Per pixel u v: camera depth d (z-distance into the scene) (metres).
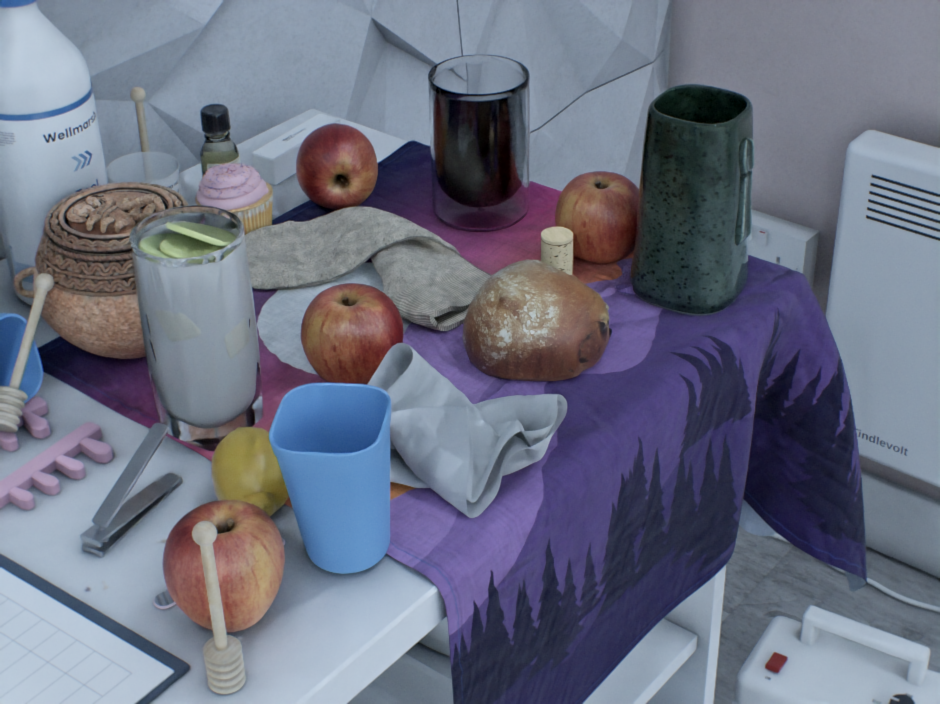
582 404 1.043
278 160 1.317
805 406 1.223
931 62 1.827
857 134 1.933
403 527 0.939
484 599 0.933
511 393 1.056
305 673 0.840
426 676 1.297
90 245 1.032
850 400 1.240
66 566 0.917
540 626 1.004
